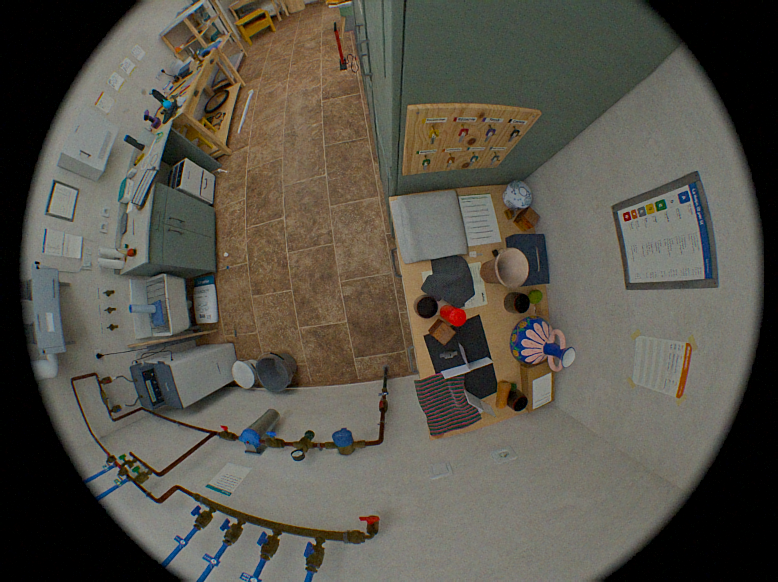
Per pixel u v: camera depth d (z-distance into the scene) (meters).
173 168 1.297
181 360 1.055
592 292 0.583
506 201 0.845
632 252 0.390
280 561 0.195
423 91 0.348
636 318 0.388
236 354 1.722
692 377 0.144
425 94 0.357
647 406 0.283
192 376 1.106
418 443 0.824
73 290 0.371
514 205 0.821
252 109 1.870
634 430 0.302
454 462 0.652
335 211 1.794
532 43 0.198
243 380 1.521
